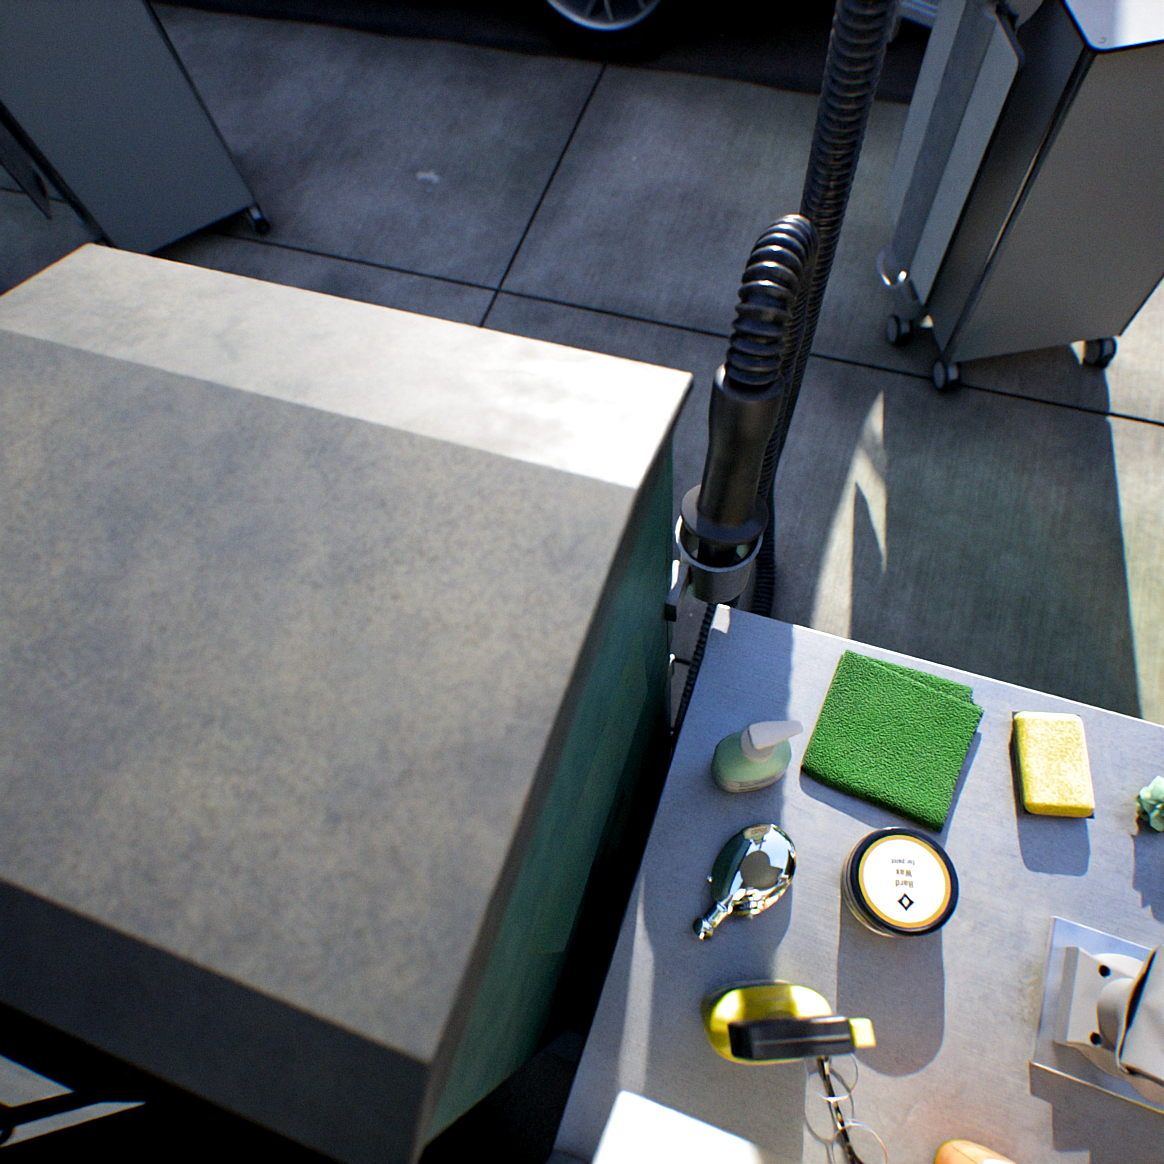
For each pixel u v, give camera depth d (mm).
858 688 920
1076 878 836
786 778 902
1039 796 843
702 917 835
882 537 1955
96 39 1964
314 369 602
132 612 522
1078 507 1937
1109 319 1943
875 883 803
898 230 1897
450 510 529
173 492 556
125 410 587
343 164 2637
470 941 427
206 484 556
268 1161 1037
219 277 688
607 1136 403
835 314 2222
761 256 684
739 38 2688
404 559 519
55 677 510
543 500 526
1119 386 2053
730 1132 779
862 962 825
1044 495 1957
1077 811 837
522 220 2466
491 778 459
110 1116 999
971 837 860
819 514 1994
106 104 2081
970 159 1555
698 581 905
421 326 644
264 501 546
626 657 716
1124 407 2028
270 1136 1115
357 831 455
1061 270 1770
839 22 695
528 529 518
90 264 699
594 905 1020
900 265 1921
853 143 793
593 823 766
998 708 909
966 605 1870
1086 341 2070
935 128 1641
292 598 515
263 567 526
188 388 590
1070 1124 757
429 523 527
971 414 2062
